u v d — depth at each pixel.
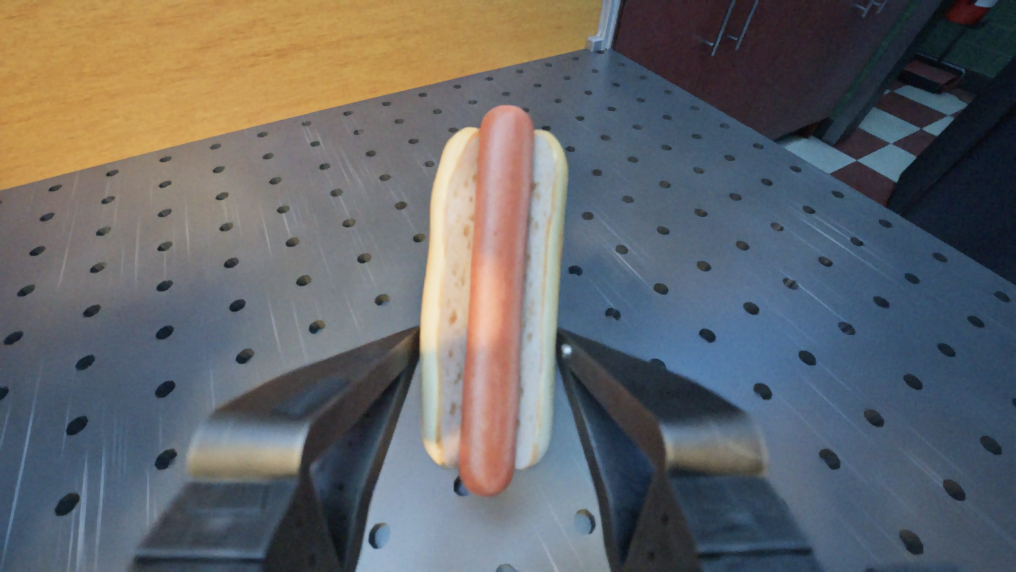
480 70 0.559
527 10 0.531
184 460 0.228
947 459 0.234
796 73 1.323
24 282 0.309
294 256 0.331
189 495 0.062
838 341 0.286
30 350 0.271
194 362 0.268
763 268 0.331
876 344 0.285
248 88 0.432
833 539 0.207
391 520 0.211
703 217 0.371
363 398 0.091
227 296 0.304
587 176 0.408
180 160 0.417
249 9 0.385
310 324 0.289
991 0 1.248
